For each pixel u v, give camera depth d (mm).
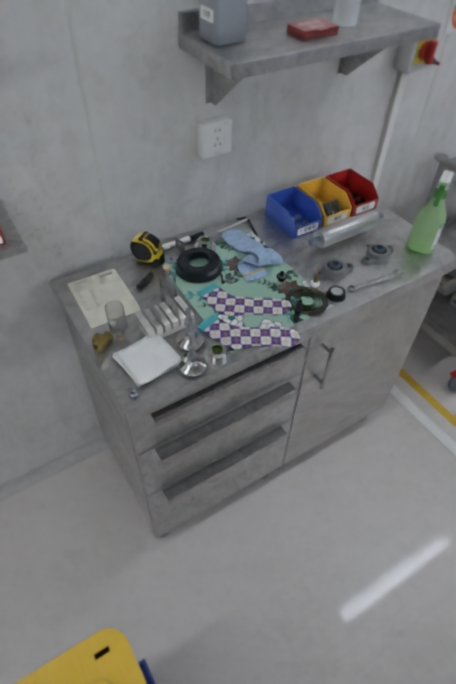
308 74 1288
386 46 1084
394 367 1660
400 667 1402
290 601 1514
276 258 1270
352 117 1474
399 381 2113
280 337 1104
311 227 1374
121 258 1293
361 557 1608
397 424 1963
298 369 1283
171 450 1152
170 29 1027
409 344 1596
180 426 1147
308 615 1488
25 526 1654
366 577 1566
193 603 1504
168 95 1119
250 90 1226
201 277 1219
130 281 1231
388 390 1782
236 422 1214
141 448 1117
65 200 1151
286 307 1165
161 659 1403
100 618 1471
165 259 1289
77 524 1663
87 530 1650
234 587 1538
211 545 1625
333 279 1251
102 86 1029
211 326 1121
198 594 1522
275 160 1421
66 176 1114
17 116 978
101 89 1031
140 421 1043
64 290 1203
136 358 1046
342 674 1387
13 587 1524
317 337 1225
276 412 1384
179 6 1007
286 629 1462
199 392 1064
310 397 1444
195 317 1149
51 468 1792
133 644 1427
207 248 1277
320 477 1800
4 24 869
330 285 1237
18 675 1369
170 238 1400
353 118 1479
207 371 1039
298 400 1412
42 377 1486
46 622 1460
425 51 1352
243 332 1110
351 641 1444
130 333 1110
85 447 1837
